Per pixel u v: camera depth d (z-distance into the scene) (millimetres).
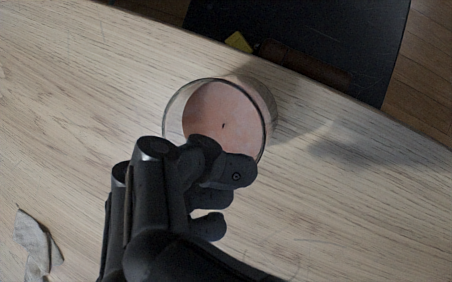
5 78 390
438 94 902
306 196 315
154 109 336
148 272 62
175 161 105
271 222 330
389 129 280
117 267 85
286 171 314
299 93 295
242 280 62
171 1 1063
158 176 94
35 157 401
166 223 76
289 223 325
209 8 589
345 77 508
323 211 313
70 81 357
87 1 330
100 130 360
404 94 936
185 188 142
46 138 387
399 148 281
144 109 339
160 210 80
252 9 570
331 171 303
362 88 551
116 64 336
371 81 544
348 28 534
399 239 298
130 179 97
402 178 286
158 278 61
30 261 446
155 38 319
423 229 289
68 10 339
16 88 386
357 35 533
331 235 316
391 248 302
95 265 415
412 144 277
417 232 292
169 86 326
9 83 389
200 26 601
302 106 297
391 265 306
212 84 257
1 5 369
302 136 303
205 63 312
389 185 291
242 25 581
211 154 122
